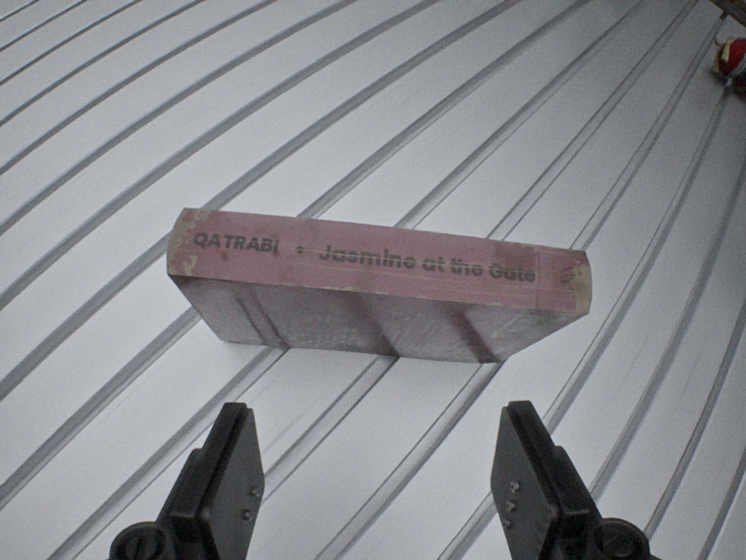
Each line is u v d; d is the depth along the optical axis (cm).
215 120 30.4
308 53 34.2
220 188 28.2
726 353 29.3
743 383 27.2
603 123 35.4
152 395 22.7
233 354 24.2
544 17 40.9
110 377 22.7
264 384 23.7
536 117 34.4
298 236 16.0
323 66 35.1
